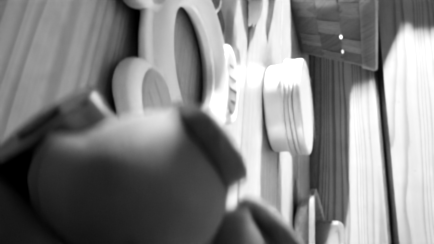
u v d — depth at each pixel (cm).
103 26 11.1
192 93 16.8
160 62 12.3
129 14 12.4
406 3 59.0
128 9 12.4
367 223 48.2
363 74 56.3
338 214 49.6
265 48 31.0
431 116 51.3
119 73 10.8
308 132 31.2
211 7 16.5
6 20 8.0
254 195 25.3
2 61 7.9
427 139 50.2
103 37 11.1
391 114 52.8
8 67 8.0
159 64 12.3
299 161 44.2
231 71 19.0
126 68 10.9
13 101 8.1
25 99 8.4
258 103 27.7
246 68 25.7
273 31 34.4
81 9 10.2
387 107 53.4
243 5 25.5
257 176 26.3
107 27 11.3
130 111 10.8
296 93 27.9
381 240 47.1
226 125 20.8
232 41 22.5
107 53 11.2
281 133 29.0
